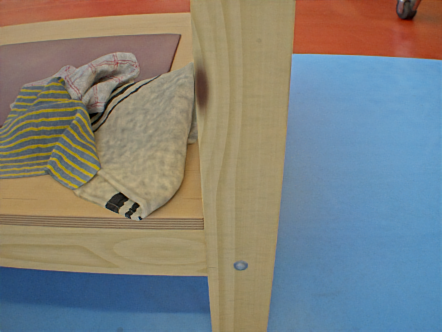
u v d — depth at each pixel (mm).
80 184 415
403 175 739
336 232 633
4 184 426
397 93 998
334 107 941
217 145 320
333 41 1281
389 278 557
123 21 856
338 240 619
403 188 710
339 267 578
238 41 269
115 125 484
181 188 417
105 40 759
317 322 508
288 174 750
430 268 565
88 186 415
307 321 510
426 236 616
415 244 604
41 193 414
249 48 271
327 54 1194
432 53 1223
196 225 391
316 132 858
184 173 436
